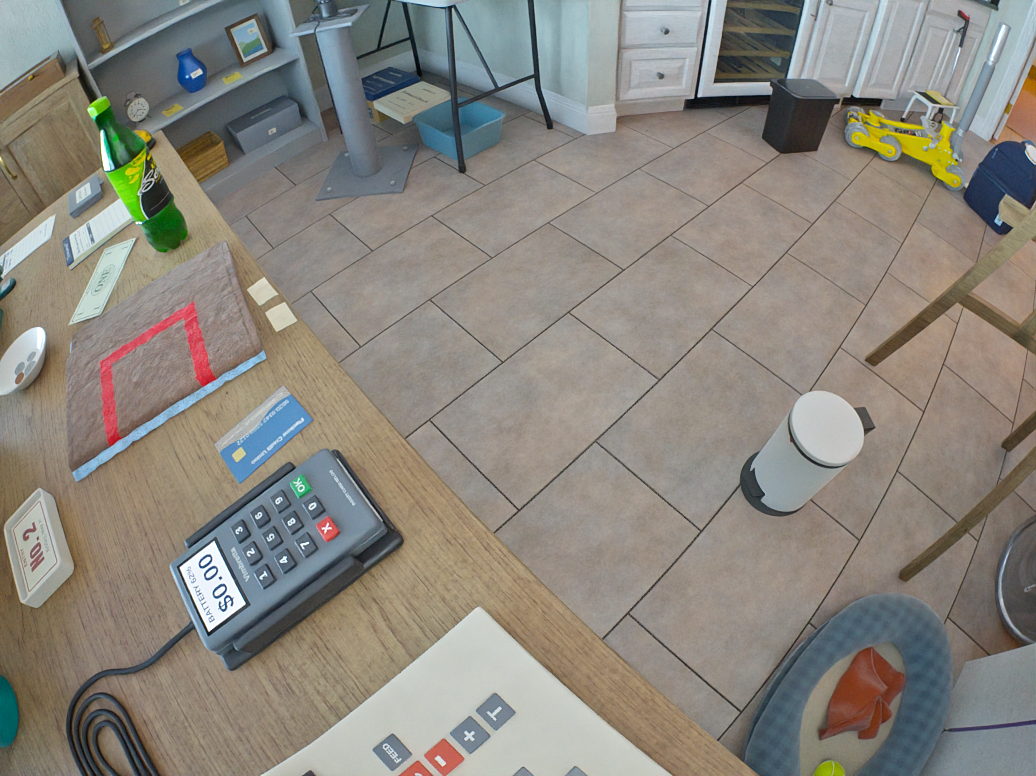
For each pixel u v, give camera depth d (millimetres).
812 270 1556
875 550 1024
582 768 244
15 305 551
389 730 251
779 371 1329
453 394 1325
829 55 1959
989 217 1735
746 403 1276
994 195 1665
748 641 942
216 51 1737
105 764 235
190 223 605
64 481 382
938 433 1185
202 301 488
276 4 1625
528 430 1258
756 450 1198
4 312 546
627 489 1160
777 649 924
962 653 840
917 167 2004
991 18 1780
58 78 1072
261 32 1744
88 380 434
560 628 319
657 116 2156
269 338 473
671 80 1955
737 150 1987
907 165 2006
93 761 235
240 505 339
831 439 899
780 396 1283
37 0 998
